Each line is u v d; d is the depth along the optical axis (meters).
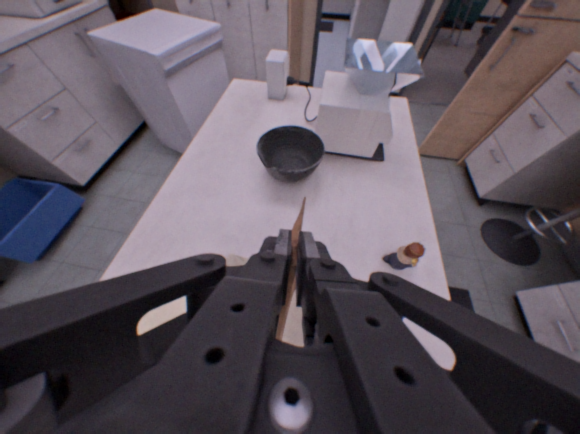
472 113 1.593
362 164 0.656
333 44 3.409
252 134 0.725
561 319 1.018
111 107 1.731
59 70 1.357
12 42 1.131
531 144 1.302
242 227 0.528
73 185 1.747
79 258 1.412
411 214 0.558
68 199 1.467
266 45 1.674
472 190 1.796
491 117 1.593
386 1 2.583
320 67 2.967
